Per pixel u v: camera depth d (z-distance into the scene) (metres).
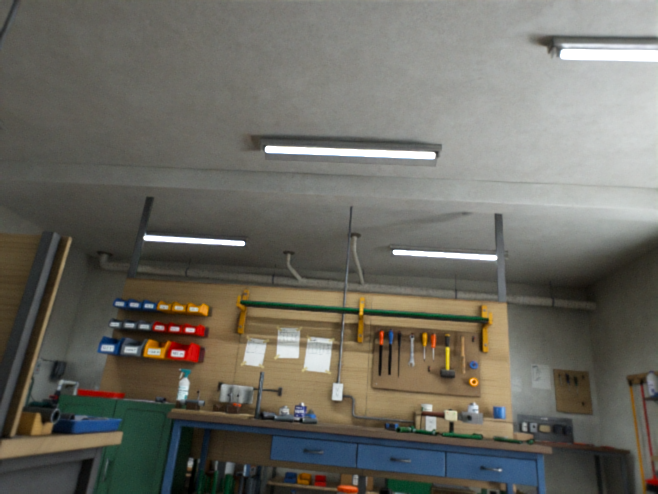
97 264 6.426
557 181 3.434
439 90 2.597
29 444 1.050
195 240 5.182
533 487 5.138
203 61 2.537
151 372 3.567
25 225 5.208
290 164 3.532
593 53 2.152
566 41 2.158
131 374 3.572
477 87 2.548
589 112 2.666
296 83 2.644
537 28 2.139
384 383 3.409
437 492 3.320
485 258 4.964
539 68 2.375
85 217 5.003
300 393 3.440
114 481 2.891
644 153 3.003
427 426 3.158
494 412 3.219
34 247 1.156
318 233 4.864
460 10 2.081
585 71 2.367
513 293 5.900
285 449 2.688
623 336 4.920
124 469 2.911
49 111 3.127
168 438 2.958
